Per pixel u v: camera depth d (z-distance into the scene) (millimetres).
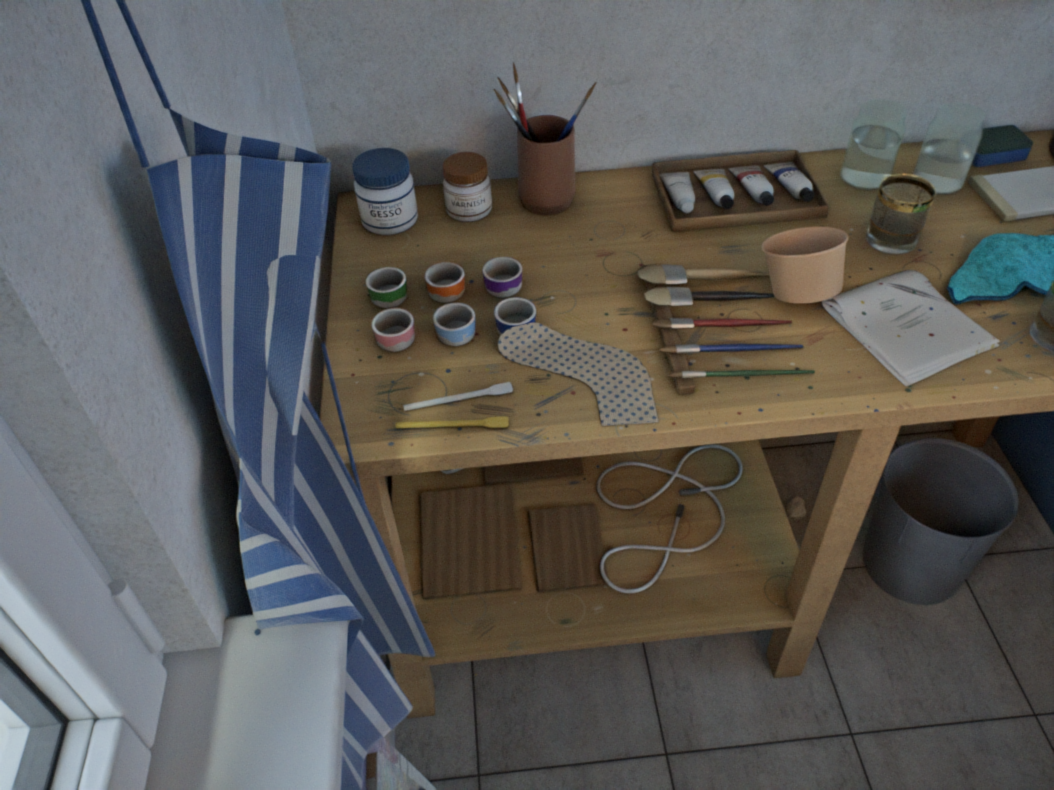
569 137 1380
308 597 753
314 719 706
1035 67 1502
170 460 676
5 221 472
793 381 1189
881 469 1290
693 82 1459
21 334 496
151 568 664
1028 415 2001
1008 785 1602
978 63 1486
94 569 586
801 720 1692
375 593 1102
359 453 1129
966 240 1380
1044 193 1436
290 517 913
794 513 1983
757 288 1321
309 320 728
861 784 1610
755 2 1375
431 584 1656
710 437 1153
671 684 1749
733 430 1148
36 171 511
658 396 1179
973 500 1832
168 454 673
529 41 1383
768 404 1162
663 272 1312
